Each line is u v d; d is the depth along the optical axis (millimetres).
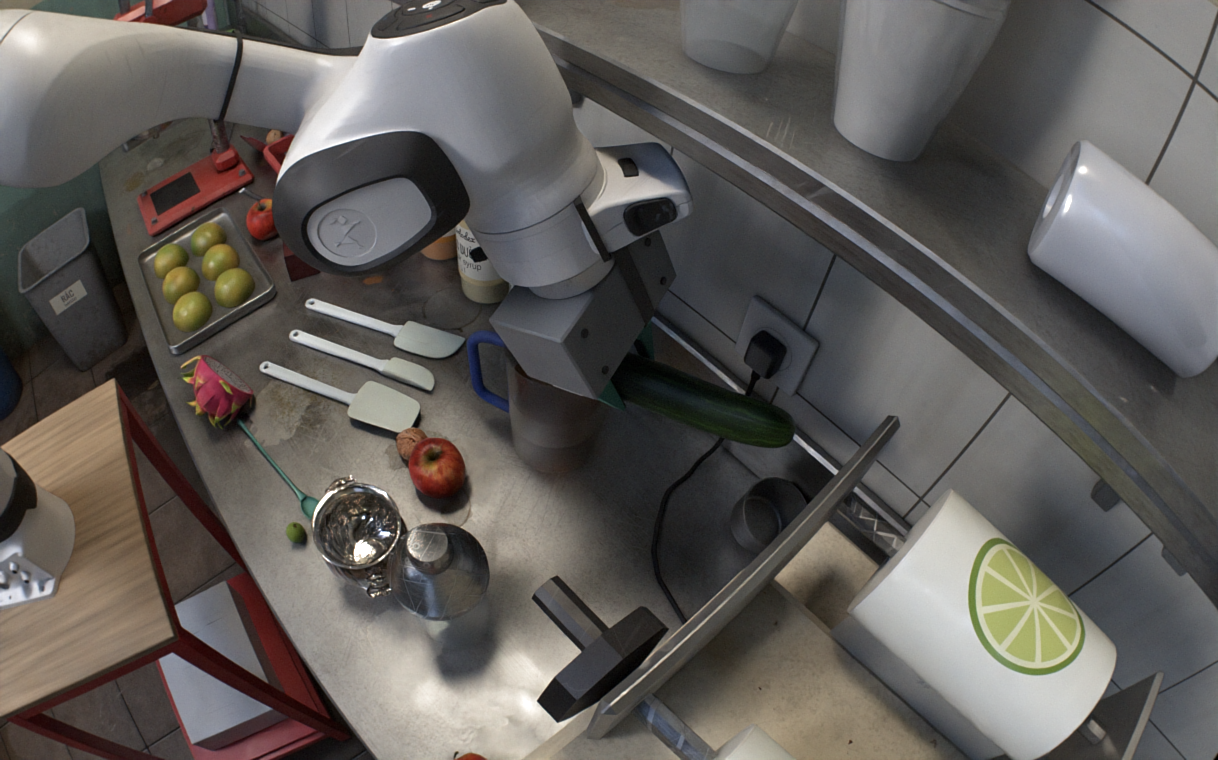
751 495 755
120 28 257
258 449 756
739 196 612
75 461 700
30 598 551
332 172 301
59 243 1640
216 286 884
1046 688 206
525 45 297
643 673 210
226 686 1055
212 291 912
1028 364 250
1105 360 264
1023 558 244
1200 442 235
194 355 836
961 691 232
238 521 691
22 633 523
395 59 277
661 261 468
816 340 632
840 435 670
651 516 754
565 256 378
